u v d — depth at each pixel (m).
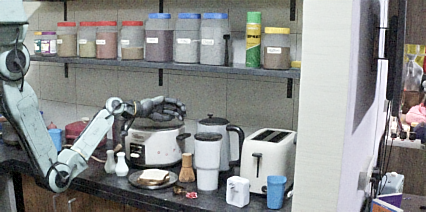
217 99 1.854
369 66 1.484
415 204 1.888
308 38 1.074
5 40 1.039
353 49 1.071
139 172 1.639
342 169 1.103
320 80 1.077
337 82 1.057
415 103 3.300
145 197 1.455
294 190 1.156
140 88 2.034
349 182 1.286
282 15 1.662
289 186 1.508
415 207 1.854
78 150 1.365
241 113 1.811
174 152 1.716
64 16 2.192
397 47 1.197
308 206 1.144
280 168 1.419
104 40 1.851
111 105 1.477
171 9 1.889
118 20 2.034
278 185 1.321
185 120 1.945
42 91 2.367
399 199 1.572
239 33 1.758
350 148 1.206
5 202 1.854
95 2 2.085
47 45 2.032
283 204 1.389
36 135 1.198
